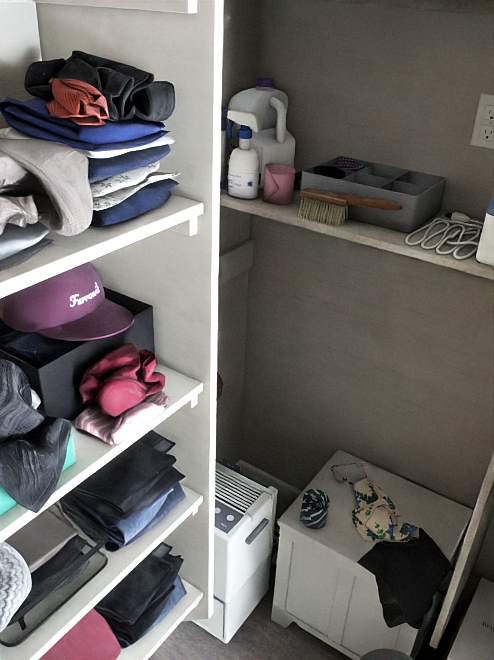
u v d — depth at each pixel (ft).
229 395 6.799
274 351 6.516
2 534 2.762
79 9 3.197
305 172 4.616
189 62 2.941
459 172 4.666
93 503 3.811
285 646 6.085
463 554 4.514
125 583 4.434
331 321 5.930
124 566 3.785
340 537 5.425
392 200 4.307
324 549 5.354
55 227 2.499
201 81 2.946
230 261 5.814
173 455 4.345
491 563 5.995
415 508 5.760
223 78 4.951
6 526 2.781
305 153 5.358
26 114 2.830
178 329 3.770
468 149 4.559
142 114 2.882
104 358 3.397
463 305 5.085
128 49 3.120
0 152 2.413
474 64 4.299
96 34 3.200
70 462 3.132
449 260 3.986
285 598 6.040
